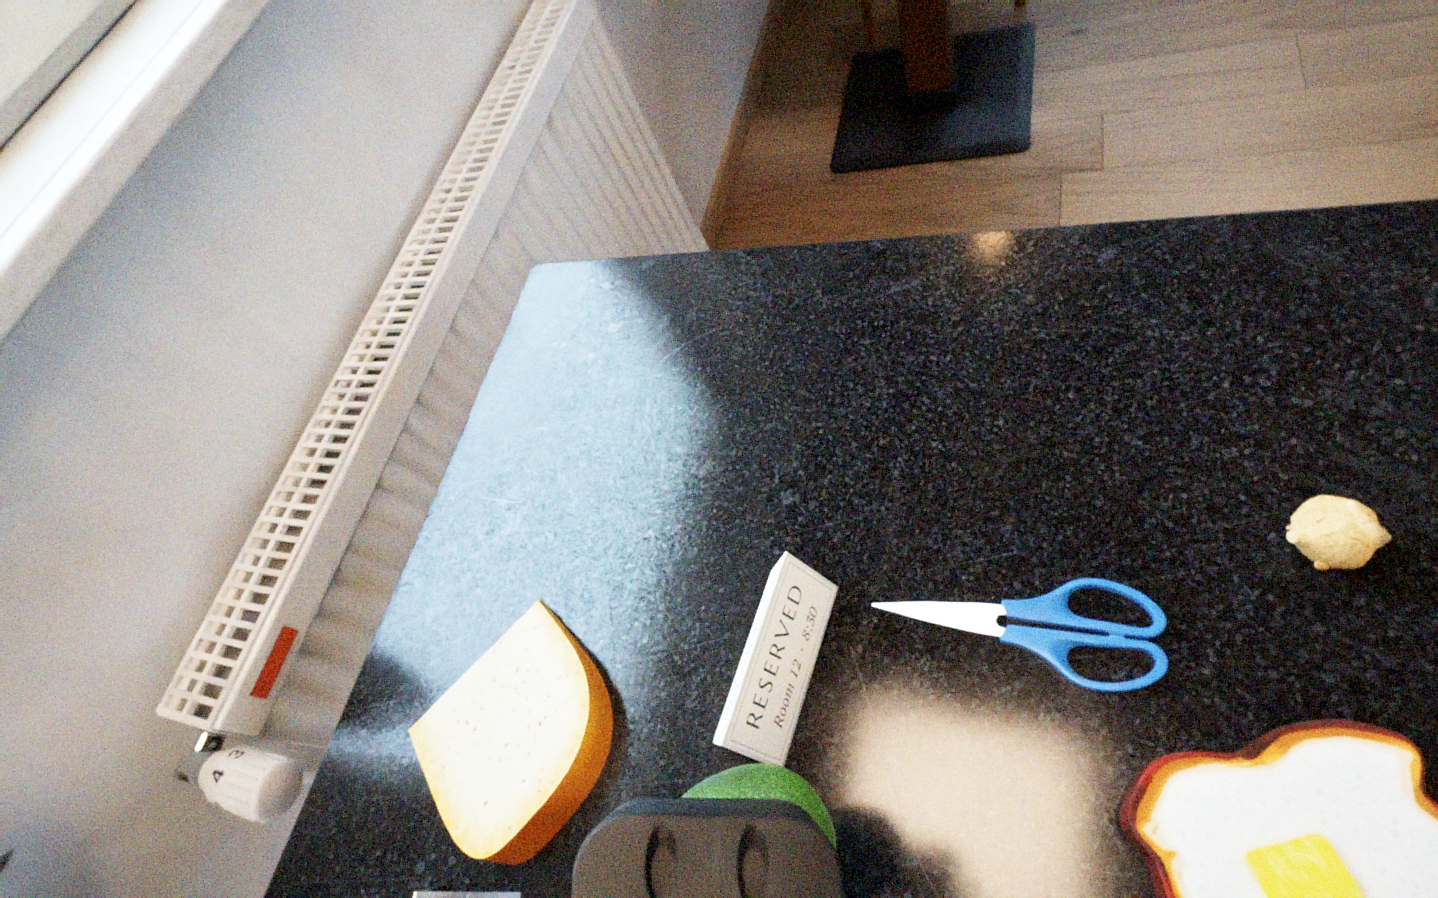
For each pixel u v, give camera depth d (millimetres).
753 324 533
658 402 527
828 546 429
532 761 400
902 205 1547
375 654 503
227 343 673
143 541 615
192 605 654
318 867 440
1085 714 344
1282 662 328
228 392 676
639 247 1181
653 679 425
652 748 406
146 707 623
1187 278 434
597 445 527
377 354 741
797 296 532
